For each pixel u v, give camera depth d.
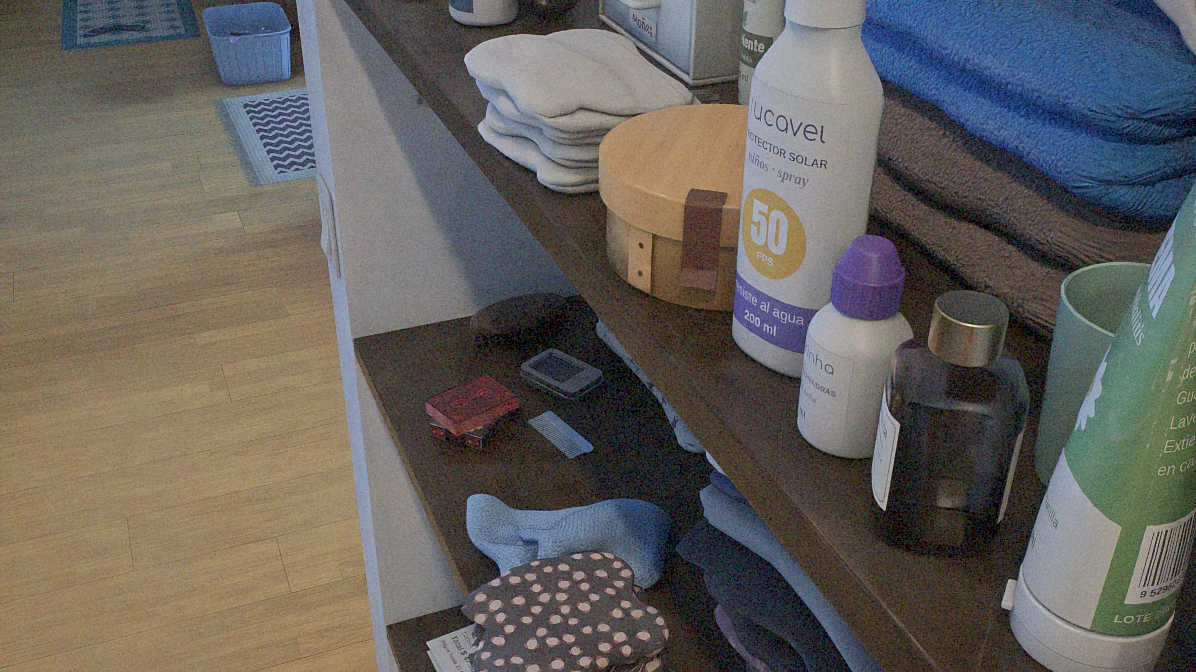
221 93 5.071
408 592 1.788
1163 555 0.370
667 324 0.599
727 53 0.885
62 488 2.838
